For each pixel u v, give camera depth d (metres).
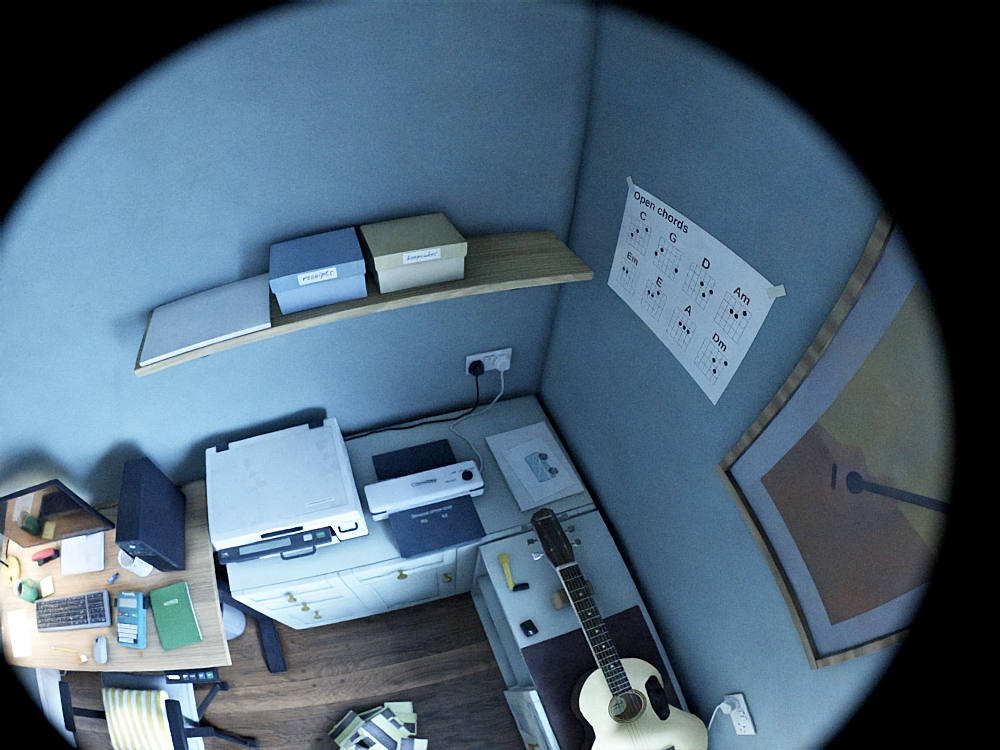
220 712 1.499
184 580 1.178
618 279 0.951
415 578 1.464
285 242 0.853
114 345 0.918
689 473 0.903
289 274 0.773
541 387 1.613
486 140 0.795
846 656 0.433
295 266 0.790
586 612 1.068
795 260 0.468
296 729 1.493
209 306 0.867
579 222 1.013
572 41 0.576
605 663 0.977
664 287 0.805
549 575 1.235
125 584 1.147
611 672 0.965
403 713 1.529
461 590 1.776
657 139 0.618
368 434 1.522
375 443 1.504
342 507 1.164
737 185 0.506
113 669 0.960
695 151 0.549
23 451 1.035
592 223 0.961
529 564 1.257
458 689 1.638
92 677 1.476
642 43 0.471
